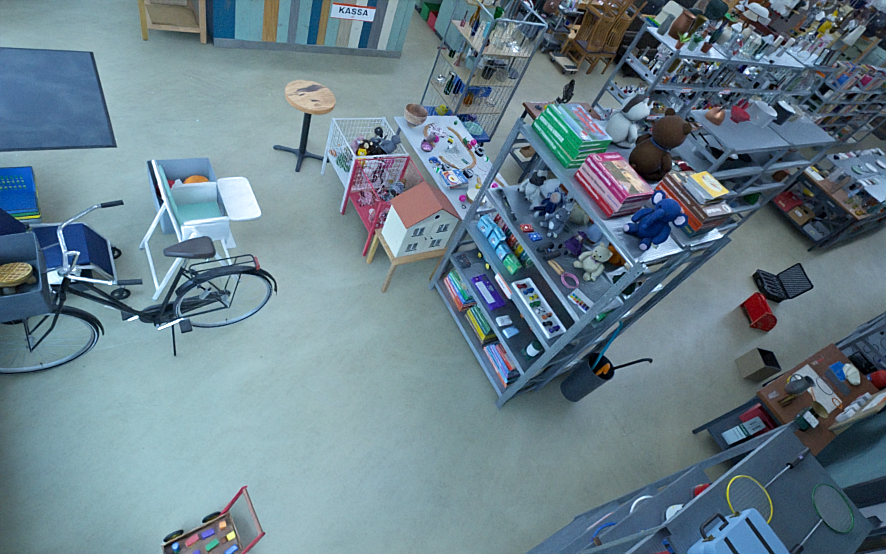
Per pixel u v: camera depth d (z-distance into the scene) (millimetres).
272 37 6188
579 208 3752
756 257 7302
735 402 5200
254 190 4727
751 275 6931
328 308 4188
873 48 15147
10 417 2945
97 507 2822
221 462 3183
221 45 5960
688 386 5106
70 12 5415
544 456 4020
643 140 3330
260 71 5941
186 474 3075
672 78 6156
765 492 2041
